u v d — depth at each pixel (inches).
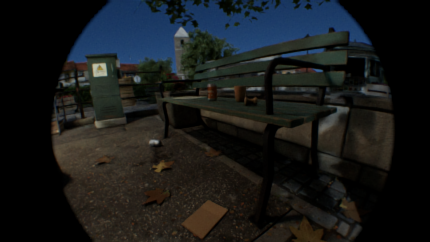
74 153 51.03
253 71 41.45
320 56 27.22
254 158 45.58
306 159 39.91
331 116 32.41
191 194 30.67
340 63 24.22
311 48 28.96
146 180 35.59
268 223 23.06
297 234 20.37
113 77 88.64
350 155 30.23
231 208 26.69
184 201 28.69
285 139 43.88
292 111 20.83
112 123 93.01
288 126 16.06
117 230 21.39
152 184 34.05
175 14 144.23
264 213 23.49
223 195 30.15
